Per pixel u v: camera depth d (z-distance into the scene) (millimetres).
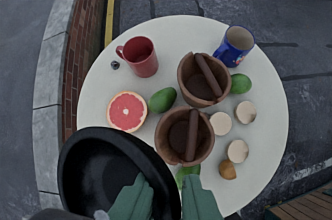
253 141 371
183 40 435
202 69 312
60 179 120
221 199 357
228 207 351
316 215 644
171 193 80
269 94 383
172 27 447
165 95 358
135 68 363
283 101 375
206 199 64
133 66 353
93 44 1461
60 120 865
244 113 363
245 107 365
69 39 1034
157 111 365
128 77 435
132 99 379
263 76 393
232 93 378
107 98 433
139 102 376
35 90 892
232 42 394
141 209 58
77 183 134
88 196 138
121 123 373
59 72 889
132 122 370
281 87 381
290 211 846
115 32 1624
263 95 385
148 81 427
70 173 129
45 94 873
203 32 433
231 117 387
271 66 394
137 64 338
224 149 377
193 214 54
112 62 424
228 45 323
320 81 1288
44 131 833
